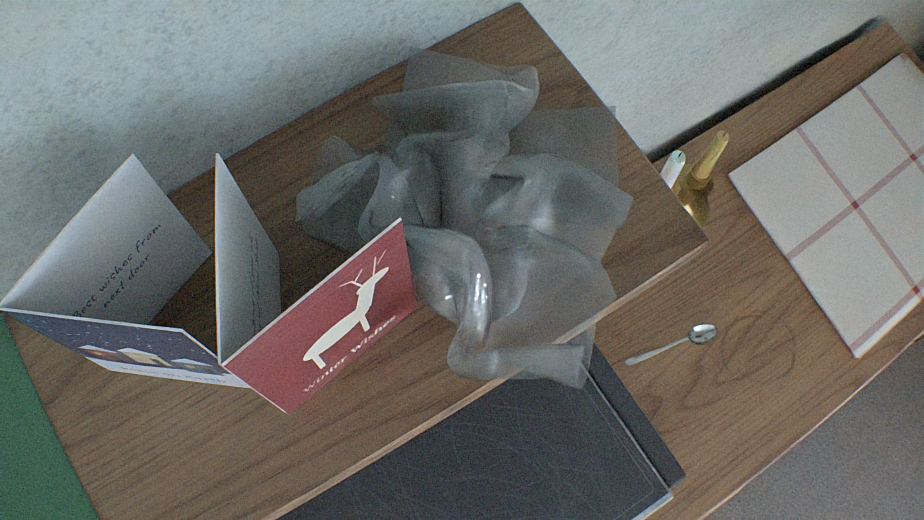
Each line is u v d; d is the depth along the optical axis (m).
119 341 0.397
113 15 0.369
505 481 0.954
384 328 0.495
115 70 0.405
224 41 0.442
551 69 0.568
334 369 0.486
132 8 0.374
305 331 0.395
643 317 1.059
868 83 1.167
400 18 0.525
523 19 0.582
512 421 0.977
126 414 0.490
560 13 0.642
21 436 0.481
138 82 0.426
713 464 0.995
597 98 0.561
